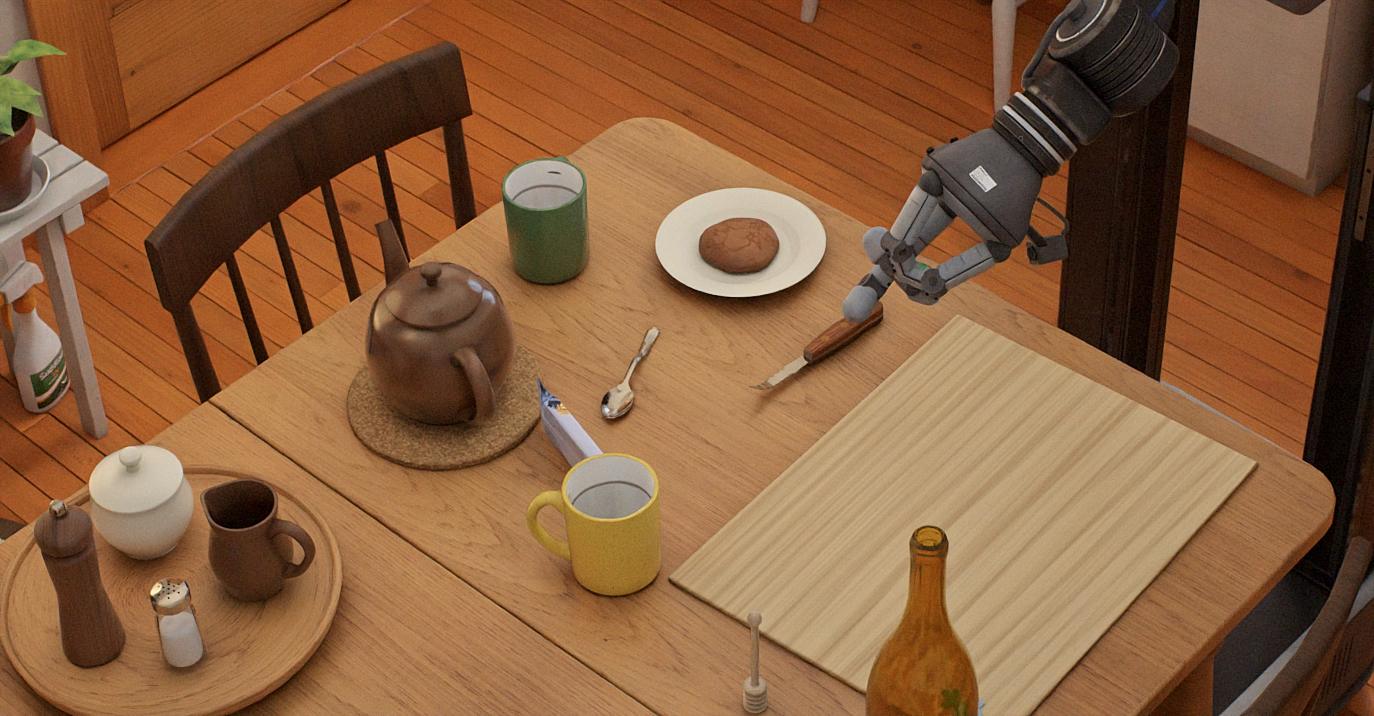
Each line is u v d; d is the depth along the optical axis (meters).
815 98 4.113
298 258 3.862
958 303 2.590
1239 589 2.297
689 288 2.619
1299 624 2.932
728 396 2.501
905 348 2.544
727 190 2.703
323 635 2.252
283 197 2.644
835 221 2.690
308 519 2.353
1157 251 3.022
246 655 2.234
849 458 2.426
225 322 3.760
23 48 3.274
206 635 2.252
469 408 2.433
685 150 2.785
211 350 3.716
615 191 2.737
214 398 2.520
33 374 3.579
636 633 2.282
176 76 4.112
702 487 2.412
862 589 2.304
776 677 2.240
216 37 4.142
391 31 4.286
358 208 3.944
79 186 3.351
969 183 1.821
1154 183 2.941
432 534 2.377
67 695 2.204
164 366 3.694
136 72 4.042
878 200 3.920
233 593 2.270
